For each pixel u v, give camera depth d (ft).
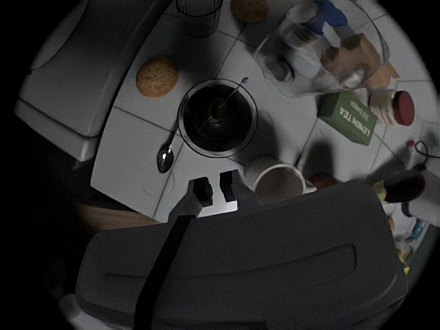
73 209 3.836
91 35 0.892
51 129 1.014
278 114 1.146
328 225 0.290
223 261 0.299
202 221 0.373
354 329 0.170
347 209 0.297
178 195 1.198
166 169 1.136
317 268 0.250
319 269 0.248
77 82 0.963
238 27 1.003
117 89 1.178
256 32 1.019
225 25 0.994
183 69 1.039
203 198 0.500
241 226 0.341
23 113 0.926
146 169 1.145
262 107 1.129
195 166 1.169
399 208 1.456
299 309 0.204
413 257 1.765
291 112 1.150
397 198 1.141
